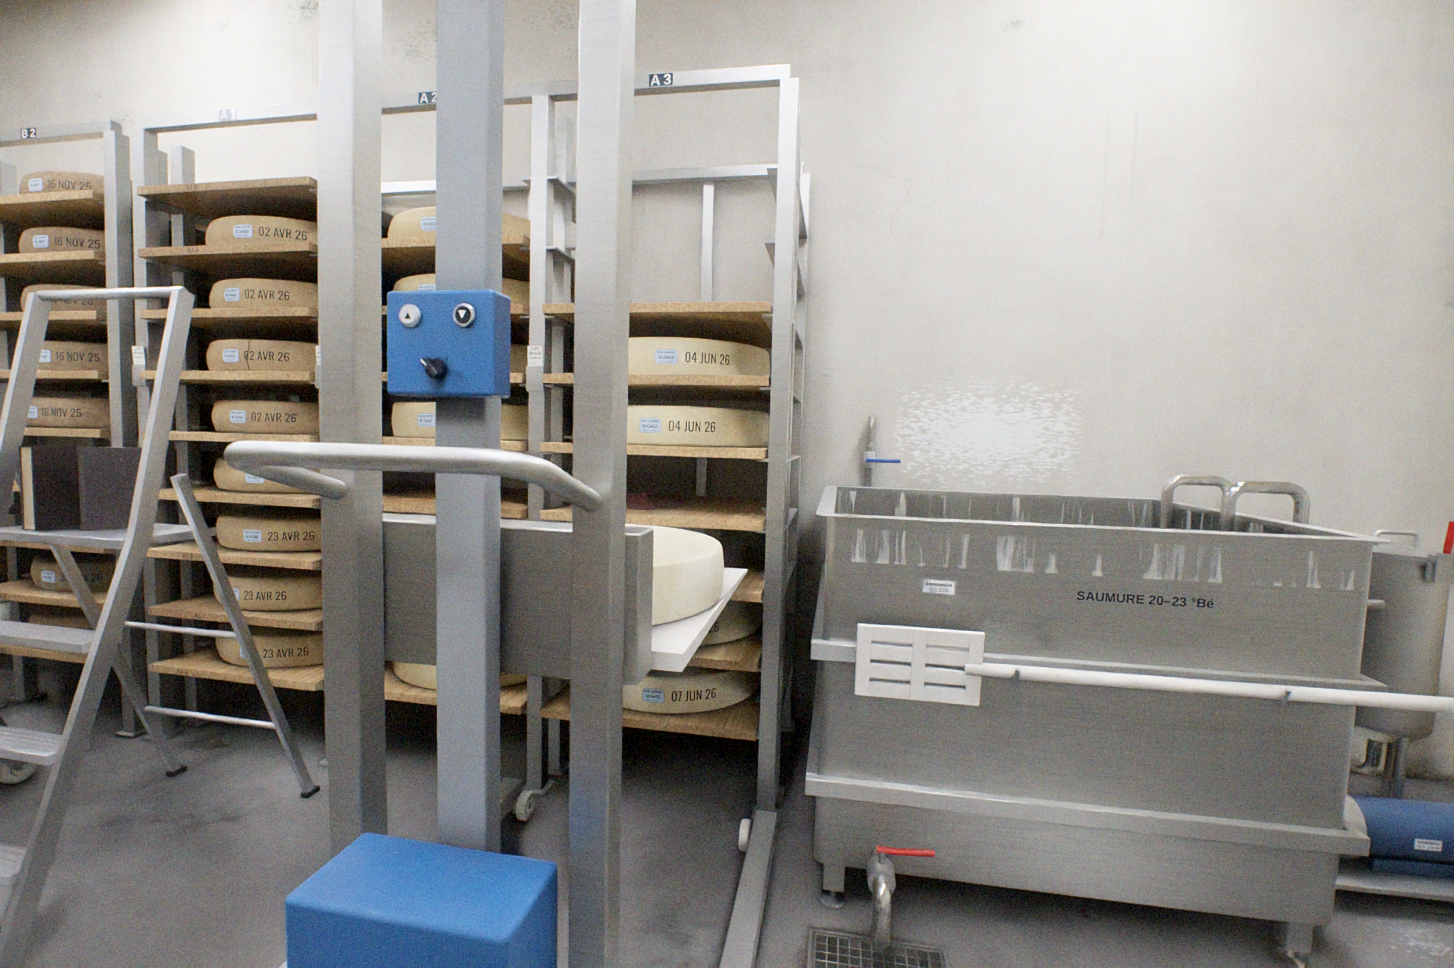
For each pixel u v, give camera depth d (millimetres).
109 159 2130
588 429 885
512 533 984
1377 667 1707
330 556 969
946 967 1367
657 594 1163
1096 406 2309
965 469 2401
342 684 979
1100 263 2276
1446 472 2130
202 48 2852
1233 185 2188
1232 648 1333
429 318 861
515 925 804
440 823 965
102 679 1384
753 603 2074
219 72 2844
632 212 2557
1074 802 1407
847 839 1501
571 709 916
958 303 2368
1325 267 2155
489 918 810
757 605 2099
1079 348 2306
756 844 1617
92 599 1774
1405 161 2094
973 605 1419
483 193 890
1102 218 2266
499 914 817
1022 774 1423
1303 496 1595
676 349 1871
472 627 935
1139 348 2272
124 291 1553
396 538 1019
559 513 1894
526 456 713
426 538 1010
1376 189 2114
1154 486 2292
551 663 986
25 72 3032
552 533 972
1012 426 2362
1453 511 2133
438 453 704
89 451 1525
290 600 2178
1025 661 1383
